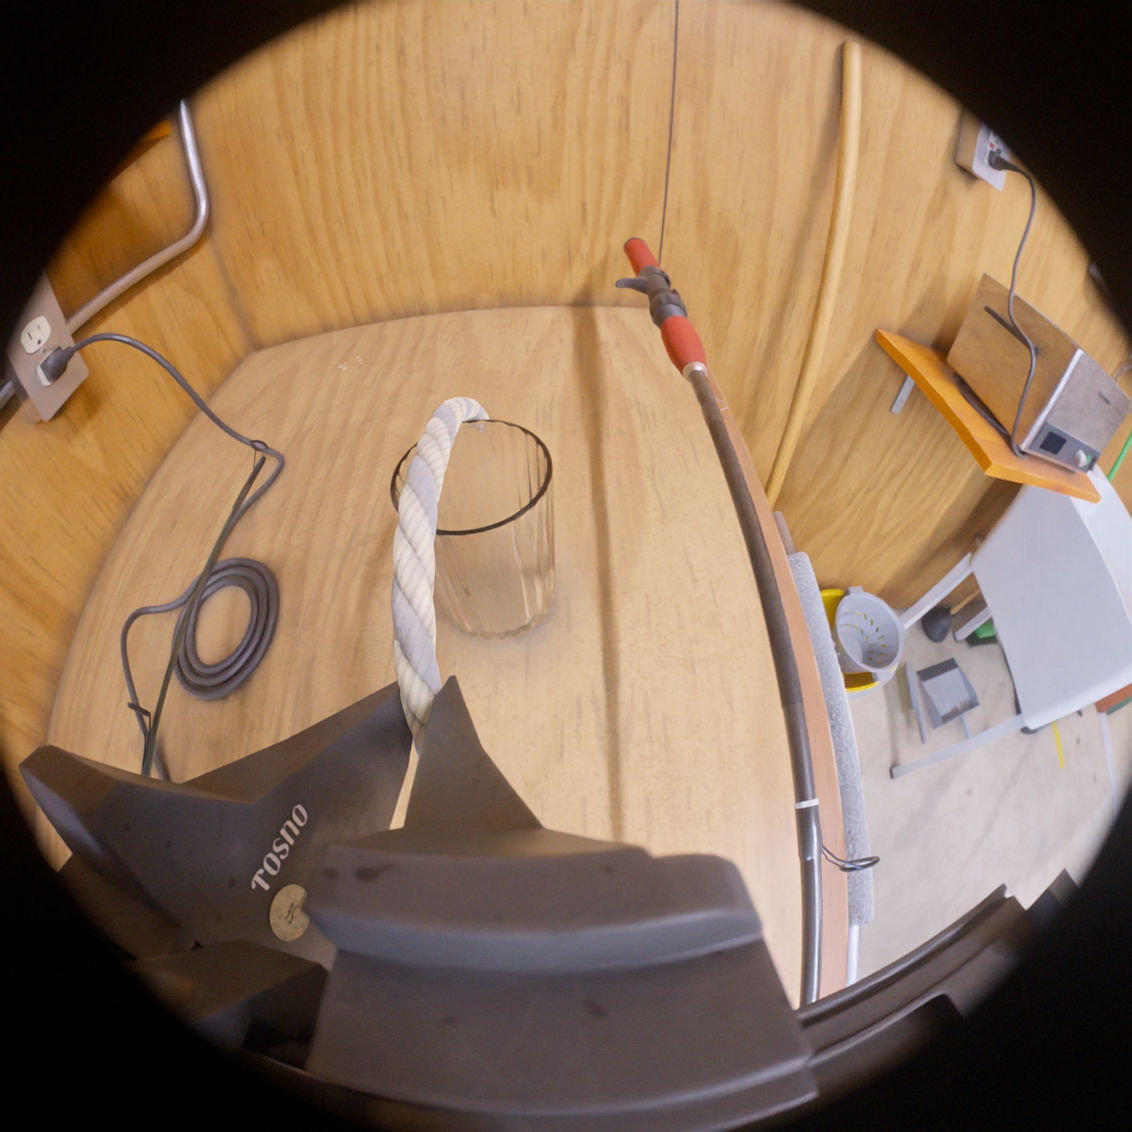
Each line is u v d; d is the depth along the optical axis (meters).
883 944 0.619
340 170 0.305
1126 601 0.404
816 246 0.389
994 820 0.747
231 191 0.277
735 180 0.336
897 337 0.459
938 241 0.322
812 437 0.665
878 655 0.924
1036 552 0.497
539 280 0.467
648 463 0.311
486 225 0.400
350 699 0.210
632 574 0.256
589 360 0.399
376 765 0.072
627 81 0.243
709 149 0.307
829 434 0.655
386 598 0.247
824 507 0.816
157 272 0.254
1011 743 0.887
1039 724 0.451
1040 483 0.307
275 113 0.208
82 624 0.220
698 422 0.342
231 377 0.444
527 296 0.486
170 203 0.218
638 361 0.399
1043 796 0.725
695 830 0.174
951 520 0.828
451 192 0.358
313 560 0.262
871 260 0.384
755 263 0.427
